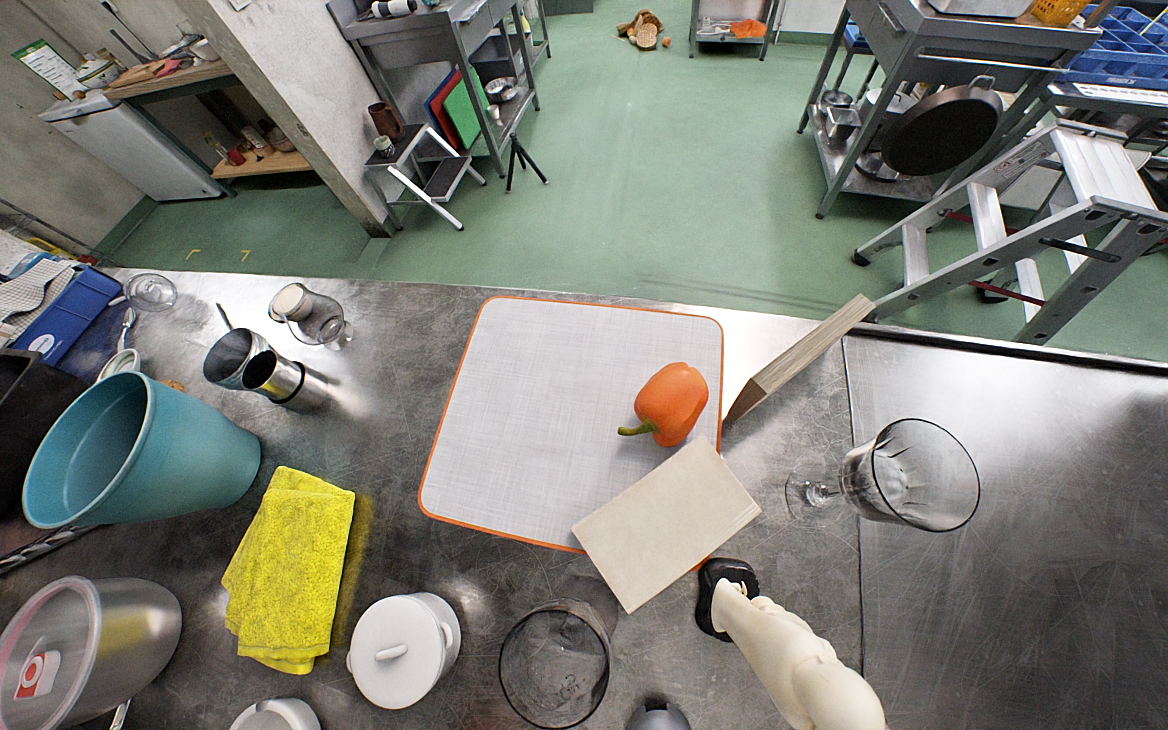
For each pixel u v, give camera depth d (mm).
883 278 1532
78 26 1852
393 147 1587
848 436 391
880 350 429
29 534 432
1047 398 375
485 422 441
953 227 1629
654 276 1648
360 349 515
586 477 401
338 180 1599
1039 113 1050
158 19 1793
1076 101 974
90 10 1760
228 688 329
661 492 365
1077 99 969
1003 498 336
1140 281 1383
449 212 2007
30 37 1796
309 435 461
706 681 305
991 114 1032
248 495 430
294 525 372
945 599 305
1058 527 316
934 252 1571
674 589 345
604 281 1662
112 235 2395
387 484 421
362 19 1379
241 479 417
